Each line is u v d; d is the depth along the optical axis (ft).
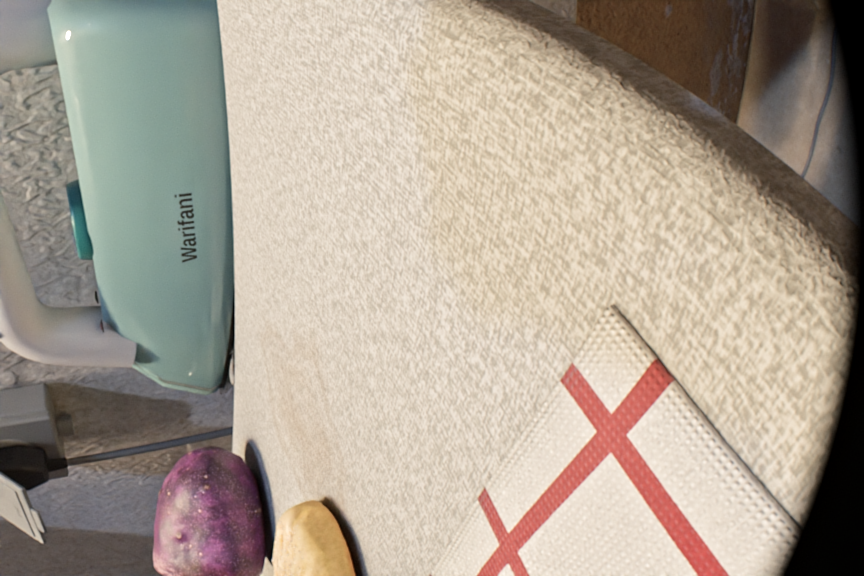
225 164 0.872
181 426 1.866
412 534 0.370
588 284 0.185
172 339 1.148
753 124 1.292
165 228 0.950
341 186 0.454
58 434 1.706
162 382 1.313
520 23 0.231
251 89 0.636
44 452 1.633
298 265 0.593
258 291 0.766
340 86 0.417
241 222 0.794
